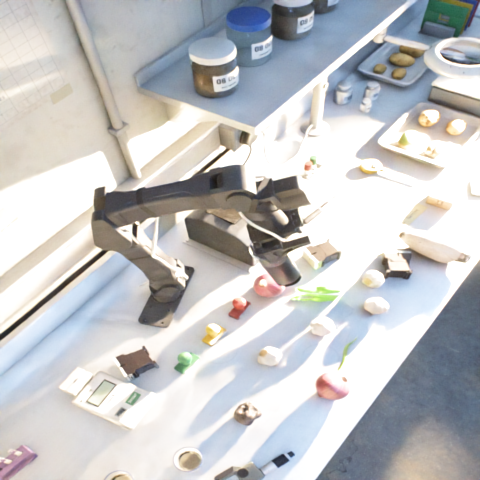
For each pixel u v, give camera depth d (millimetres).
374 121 1726
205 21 1136
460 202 1526
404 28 2008
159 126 1233
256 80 1088
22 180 999
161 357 1284
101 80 977
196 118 1182
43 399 1234
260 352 1249
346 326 1316
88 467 1146
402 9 1232
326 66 1107
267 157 1545
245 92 1068
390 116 1737
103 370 1270
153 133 1231
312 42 1155
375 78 1838
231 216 1336
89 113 1032
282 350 1285
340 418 1189
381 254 1432
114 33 962
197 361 1267
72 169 1089
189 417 1200
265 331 1315
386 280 1387
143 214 986
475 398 2071
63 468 1146
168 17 1046
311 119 1665
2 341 1215
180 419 1198
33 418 1209
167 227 1479
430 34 1970
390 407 2061
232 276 1408
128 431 1186
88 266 1360
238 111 1036
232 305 1359
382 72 1839
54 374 1268
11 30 801
